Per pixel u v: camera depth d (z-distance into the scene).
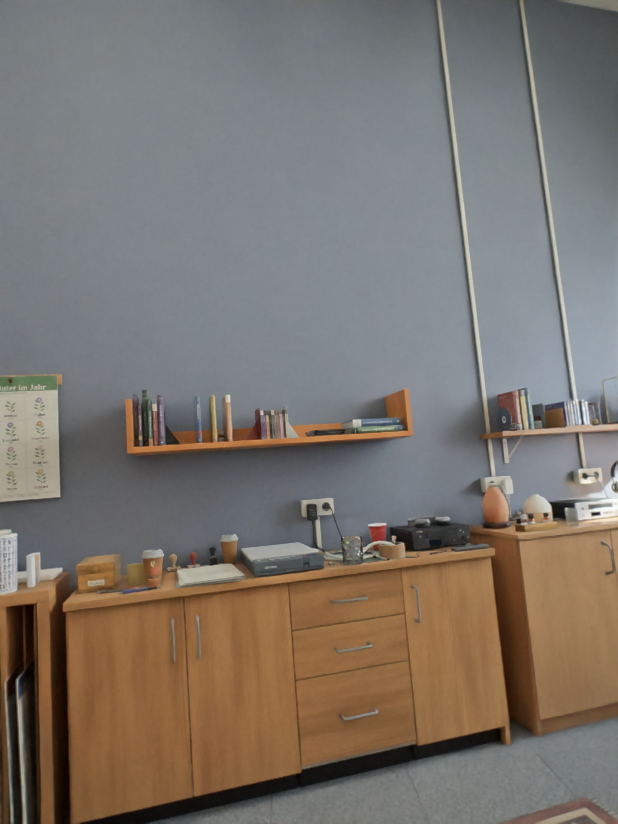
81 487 2.128
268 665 1.823
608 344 2.879
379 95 2.718
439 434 2.556
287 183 2.525
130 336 2.251
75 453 2.138
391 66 2.759
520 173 2.879
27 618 1.795
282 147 2.543
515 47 2.984
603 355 2.862
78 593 1.801
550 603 2.128
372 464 2.450
